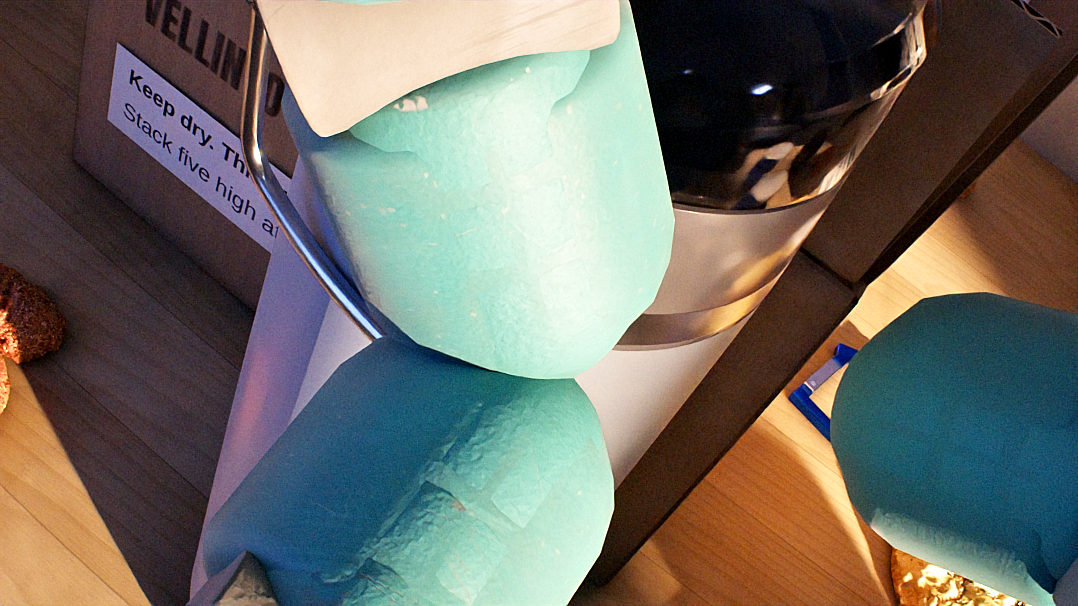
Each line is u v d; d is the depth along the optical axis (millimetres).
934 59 218
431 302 82
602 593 375
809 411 450
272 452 87
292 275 192
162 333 378
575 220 78
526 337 82
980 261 560
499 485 81
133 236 398
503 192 74
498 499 81
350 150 74
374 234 79
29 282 359
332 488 79
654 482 334
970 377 94
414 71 69
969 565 95
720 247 155
